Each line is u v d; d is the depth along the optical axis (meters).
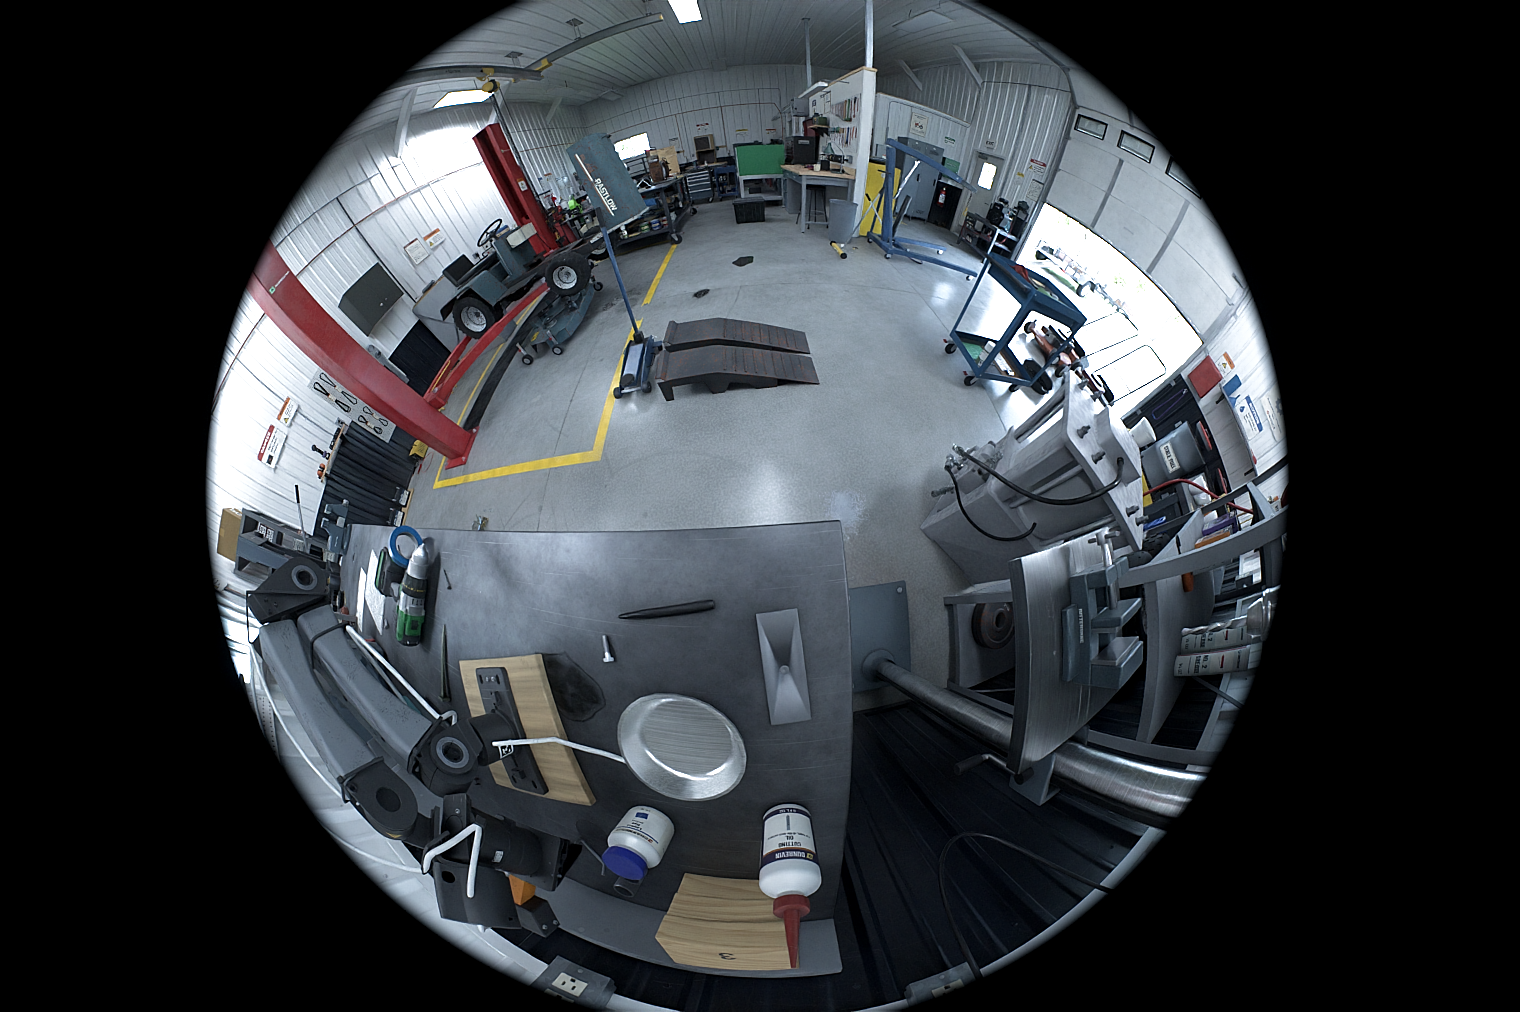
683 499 1.281
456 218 1.194
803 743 0.195
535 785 0.149
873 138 1.876
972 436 1.278
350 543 0.375
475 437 1.691
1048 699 0.129
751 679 0.228
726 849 0.136
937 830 0.176
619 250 2.973
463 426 1.801
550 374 1.811
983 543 0.807
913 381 1.450
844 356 1.553
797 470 1.287
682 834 0.147
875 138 1.851
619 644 0.247
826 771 0.178
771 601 0.256
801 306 1.796
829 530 0.277
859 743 0.626
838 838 0.133
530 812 0.135
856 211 2.149
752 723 0.209
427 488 1.582
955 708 0.363
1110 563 0.128
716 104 2.534
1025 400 1.356
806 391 1.460
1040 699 0.133
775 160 2.393
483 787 0.137
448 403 2.083
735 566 0.272
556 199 2.896
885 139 1.807
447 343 1.927
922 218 3.249
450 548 0.308
